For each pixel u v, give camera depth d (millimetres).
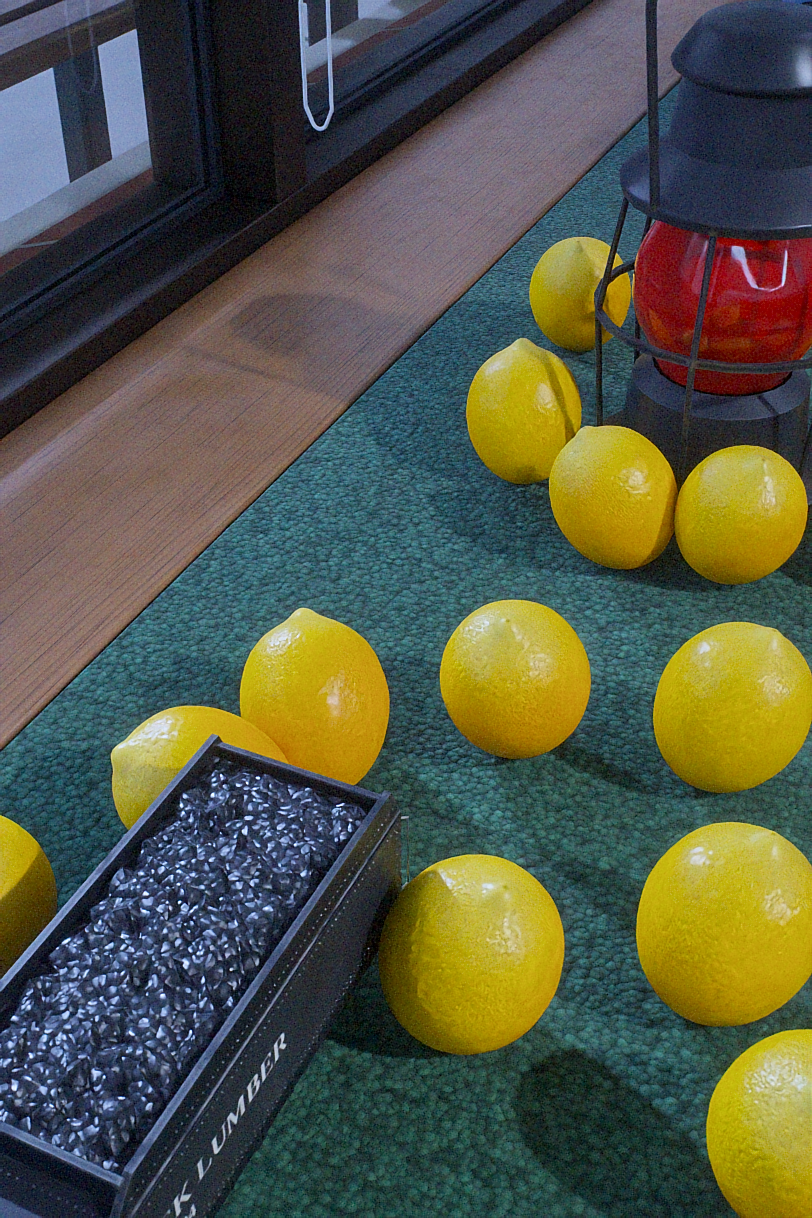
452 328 940
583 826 584
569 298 862
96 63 2033
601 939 537
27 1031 394
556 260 864
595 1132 474
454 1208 453
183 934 416
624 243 1046
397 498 778
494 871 468
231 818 462
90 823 587
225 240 1009
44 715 640
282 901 432
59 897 556
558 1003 515
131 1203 364
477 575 722
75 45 1450
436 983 455
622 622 690
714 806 592
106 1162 369
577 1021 508
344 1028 507
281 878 438
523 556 734
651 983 495
